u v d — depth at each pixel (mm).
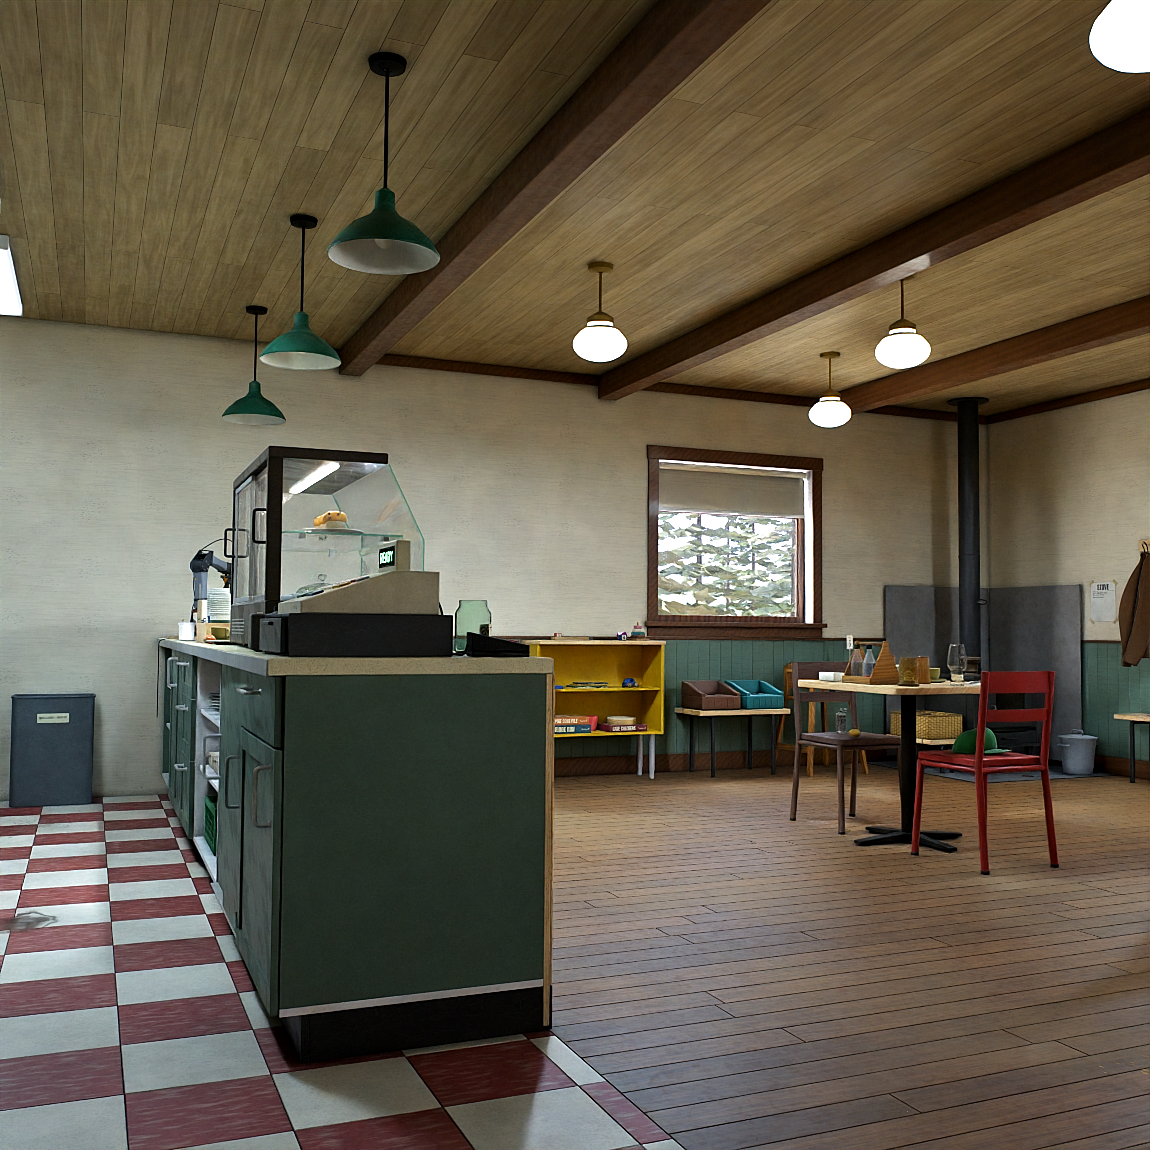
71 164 4343
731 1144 2195
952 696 8281
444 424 7476
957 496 9104
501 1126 2267
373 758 2674
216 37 3397
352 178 4465
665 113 3879
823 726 8376
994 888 4417
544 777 2837
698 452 8183
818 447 8607
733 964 3386
